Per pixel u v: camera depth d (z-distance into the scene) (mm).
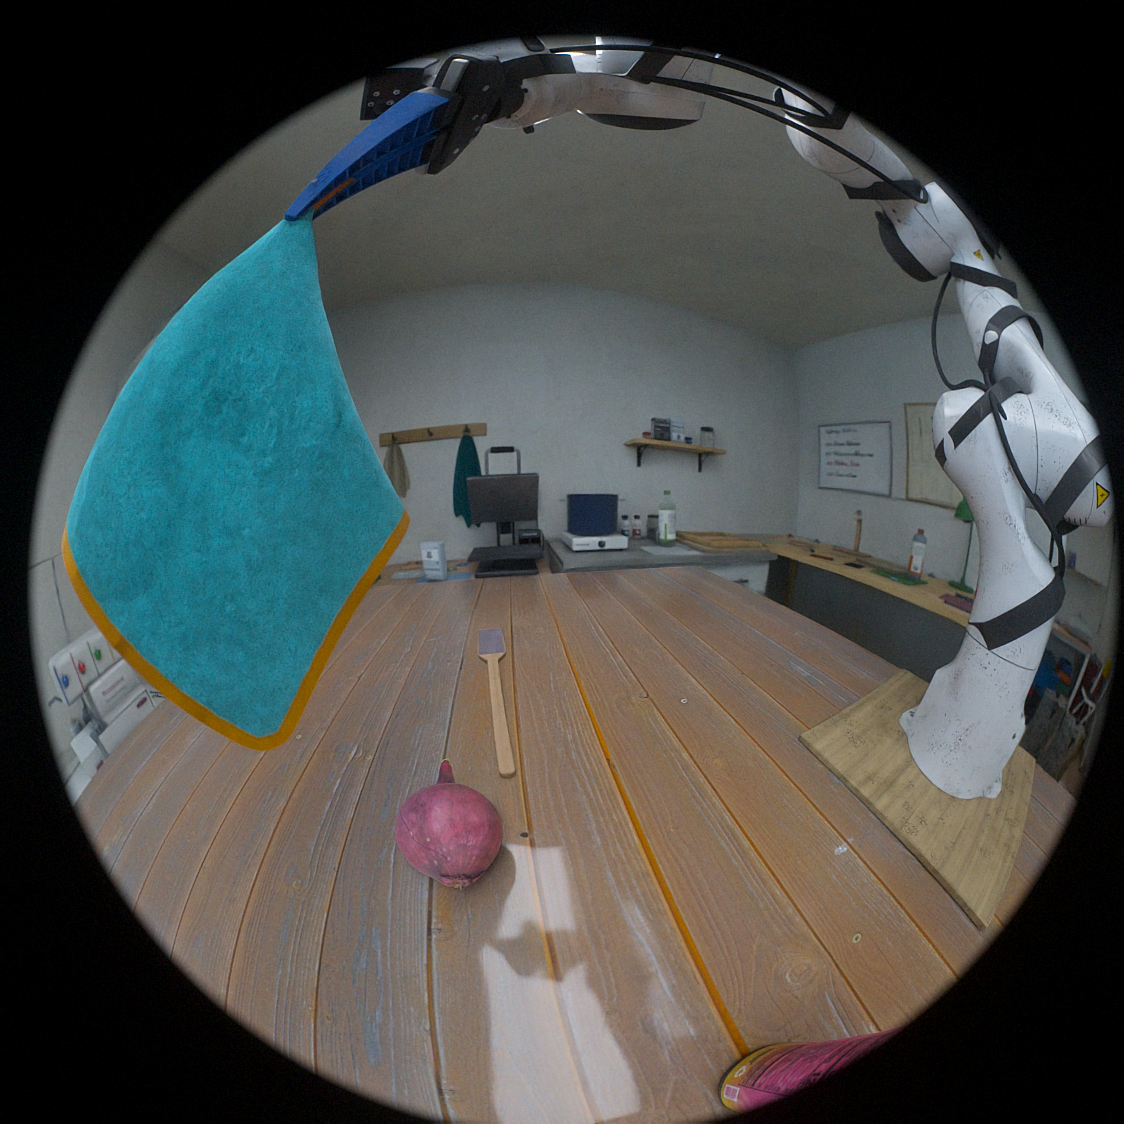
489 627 558
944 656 845
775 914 98
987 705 88
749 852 154
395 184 316
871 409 1148
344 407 107
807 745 240
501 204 581
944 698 148
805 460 1830
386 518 140
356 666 403
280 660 93
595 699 360
